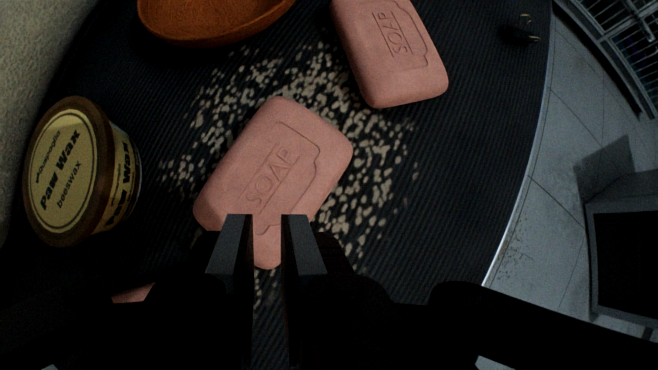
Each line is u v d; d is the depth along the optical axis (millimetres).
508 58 216
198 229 197
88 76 198
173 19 182
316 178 175
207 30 193
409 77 180
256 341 194
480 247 205
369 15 183
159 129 199
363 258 201
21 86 127
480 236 206
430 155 207
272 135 175
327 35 208
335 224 201
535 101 215
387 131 206
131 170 176
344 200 202
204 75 203
